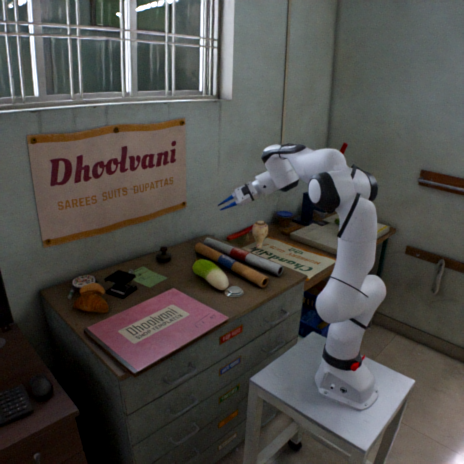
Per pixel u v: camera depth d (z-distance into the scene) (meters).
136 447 1.182
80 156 1.433
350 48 2.392
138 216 1.721
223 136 1.976
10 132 1.230
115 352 1.111
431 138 2.185
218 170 2.022
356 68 2.404
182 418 1.318
